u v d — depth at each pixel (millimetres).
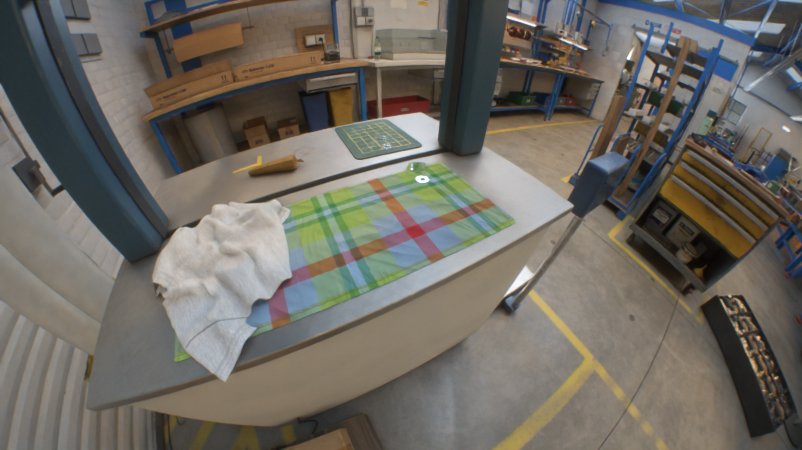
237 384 264
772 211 400
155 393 159
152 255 296
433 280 283
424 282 281
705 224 796
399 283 280
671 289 1051
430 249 318
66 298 198
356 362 414
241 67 1287
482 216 369
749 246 548
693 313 893
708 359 661
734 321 658
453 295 409
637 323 930
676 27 1826
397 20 2051
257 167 459
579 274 1203
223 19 1363
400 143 564
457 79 424
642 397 654
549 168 2142
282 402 405
